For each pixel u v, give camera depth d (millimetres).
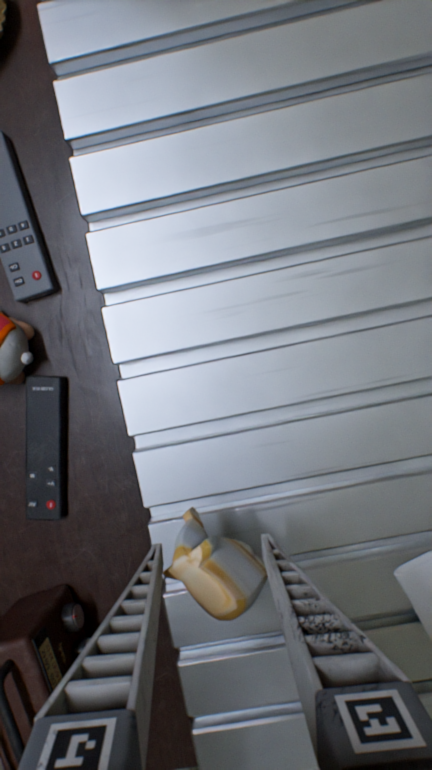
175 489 277
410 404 267
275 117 262
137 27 263
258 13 261
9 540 591
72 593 590
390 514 271
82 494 582
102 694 138
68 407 577
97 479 580
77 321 571
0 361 507
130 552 583
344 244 276
